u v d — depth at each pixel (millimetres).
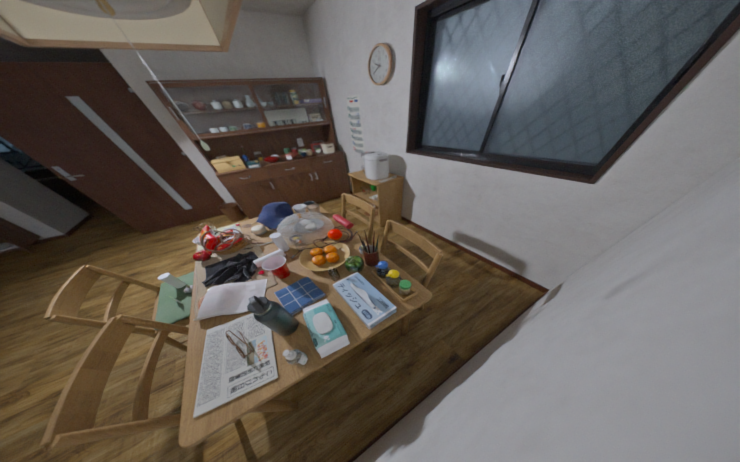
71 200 3856
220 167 2018
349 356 1090
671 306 168
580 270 1005
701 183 668
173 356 1162
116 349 626
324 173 2606
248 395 500
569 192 961
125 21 477
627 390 122
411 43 1197
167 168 2193
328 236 1034
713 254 195
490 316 1226
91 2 393
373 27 1345
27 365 1181
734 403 79
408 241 1950
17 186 2382
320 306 668
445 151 1511
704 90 586
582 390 153
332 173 2667
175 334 1281
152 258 2028
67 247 2352
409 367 1023
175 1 414
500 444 167
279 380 523
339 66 1826
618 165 793
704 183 632
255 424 879
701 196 484
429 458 249
